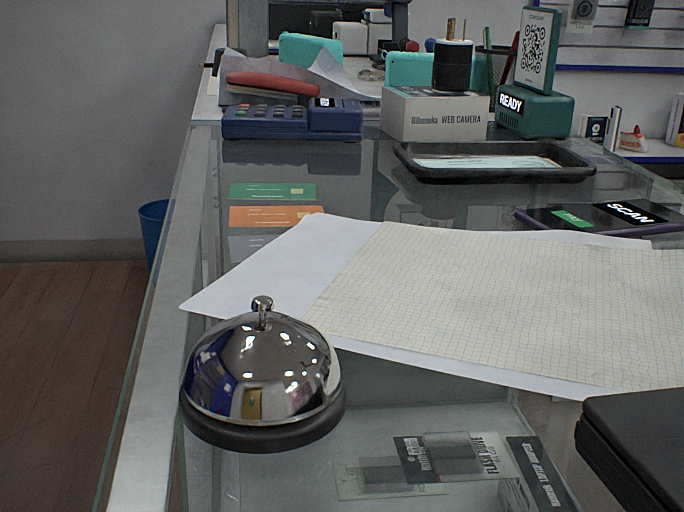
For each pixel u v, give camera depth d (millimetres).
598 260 561
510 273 533
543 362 413
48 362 2119
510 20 2711
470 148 852
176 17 2537
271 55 1739
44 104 2587
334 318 456
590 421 327
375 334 438
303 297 484
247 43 1609
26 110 2586
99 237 2810
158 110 2654
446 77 939
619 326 458
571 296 499
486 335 441
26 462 1697
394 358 414
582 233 595
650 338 445
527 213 643
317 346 344
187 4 2526
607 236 593
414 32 2677
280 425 328
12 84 2544
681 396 333
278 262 537
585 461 329
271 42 2022
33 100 2576
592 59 2794
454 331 444
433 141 848
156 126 2676
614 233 609
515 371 405
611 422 312
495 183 755
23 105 2577
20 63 2521
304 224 616
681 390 338
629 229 615
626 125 2946
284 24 2067
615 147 2805
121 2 2492
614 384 393
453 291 499
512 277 526
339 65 1371
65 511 1551
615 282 524
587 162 780
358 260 546
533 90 968
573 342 436
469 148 852
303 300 480
